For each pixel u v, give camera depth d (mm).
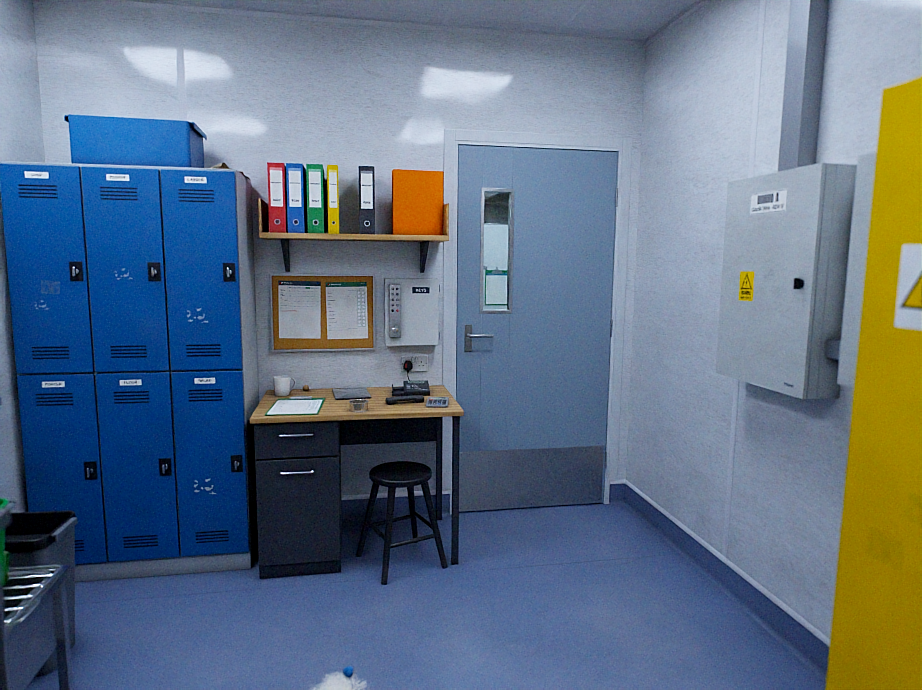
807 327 2042
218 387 2748
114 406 2679
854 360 1854
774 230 2191
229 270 2672
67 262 2572
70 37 2896
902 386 1293
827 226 2001
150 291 2644
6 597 1919
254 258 3174
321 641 2354
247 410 2865
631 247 3538
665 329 3232
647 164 3397
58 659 1974
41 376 2611
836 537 2118
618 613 2562
